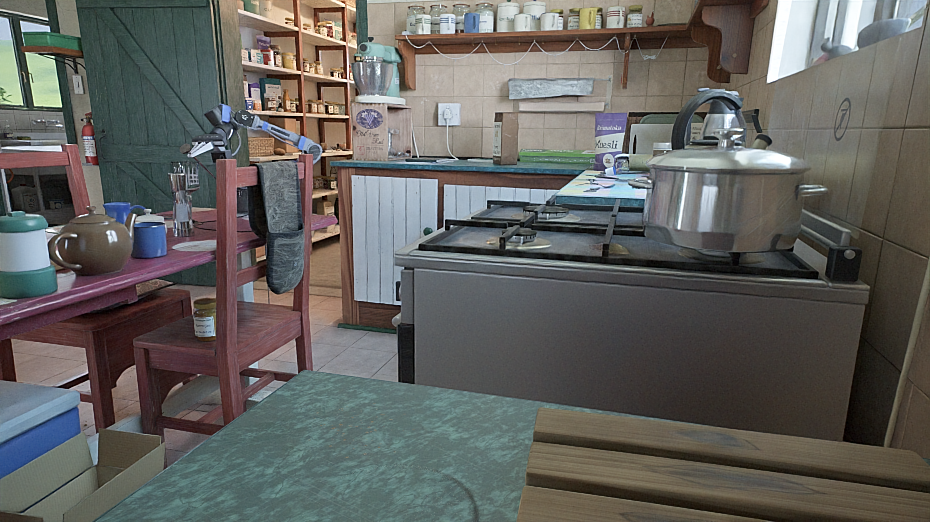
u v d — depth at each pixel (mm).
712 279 836
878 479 286
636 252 1006
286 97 4636
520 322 929
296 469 312
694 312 853
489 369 961
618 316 885
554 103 3134
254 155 4254
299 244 1823
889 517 254
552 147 3248
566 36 2950
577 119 3181
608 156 2513
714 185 823
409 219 2988
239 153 3906
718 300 841
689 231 847
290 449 331
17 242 1141
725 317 843
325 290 3975
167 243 1702
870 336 949
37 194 5878
